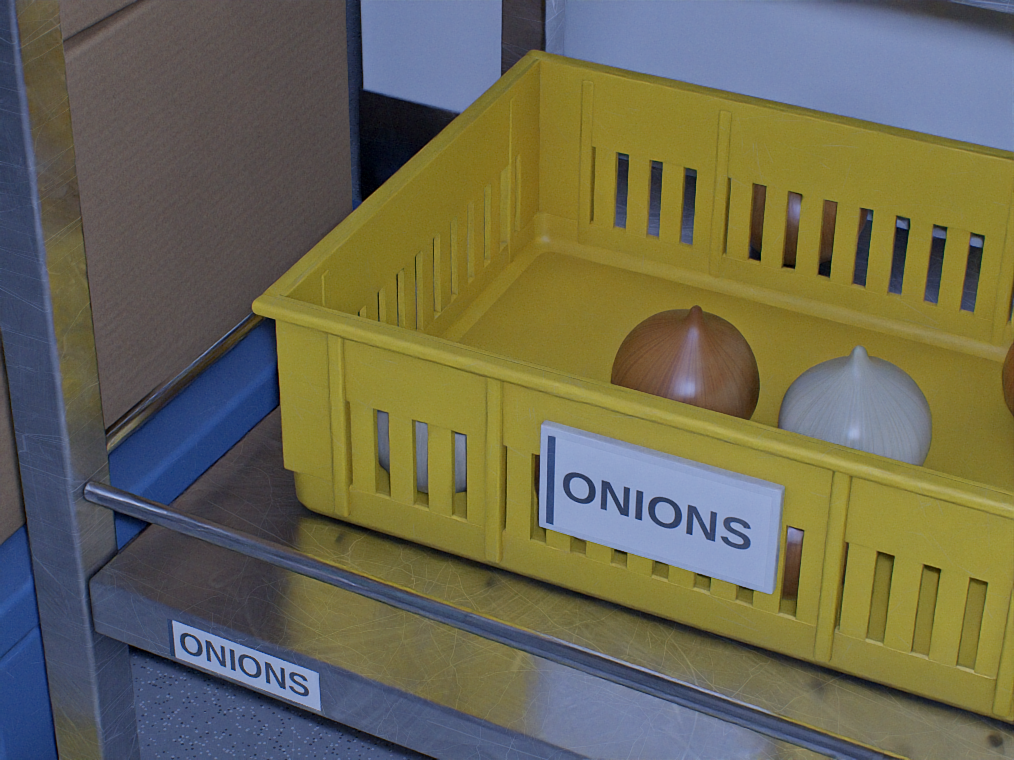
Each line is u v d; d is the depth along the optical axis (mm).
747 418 1125
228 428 1305
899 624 973
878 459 935
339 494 1076
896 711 985
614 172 1262
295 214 1386
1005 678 958
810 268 1238
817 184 1209
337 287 1085
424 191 1148
